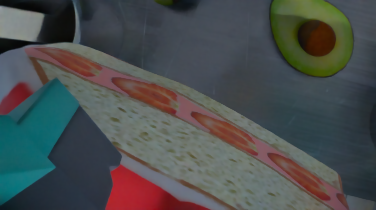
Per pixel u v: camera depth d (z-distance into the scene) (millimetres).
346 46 381
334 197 108
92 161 53
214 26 444
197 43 449
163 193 69
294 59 403
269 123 443
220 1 441
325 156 435
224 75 447
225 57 445
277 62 436
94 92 92
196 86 453
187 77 454
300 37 390
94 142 56
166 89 113
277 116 441
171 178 72
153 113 95
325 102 430
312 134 436
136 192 69
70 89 87
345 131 429
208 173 80
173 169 75
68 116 54
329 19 387
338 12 383
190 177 75
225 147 95
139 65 462
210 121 108
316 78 430
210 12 444
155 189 69
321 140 434
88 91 91
